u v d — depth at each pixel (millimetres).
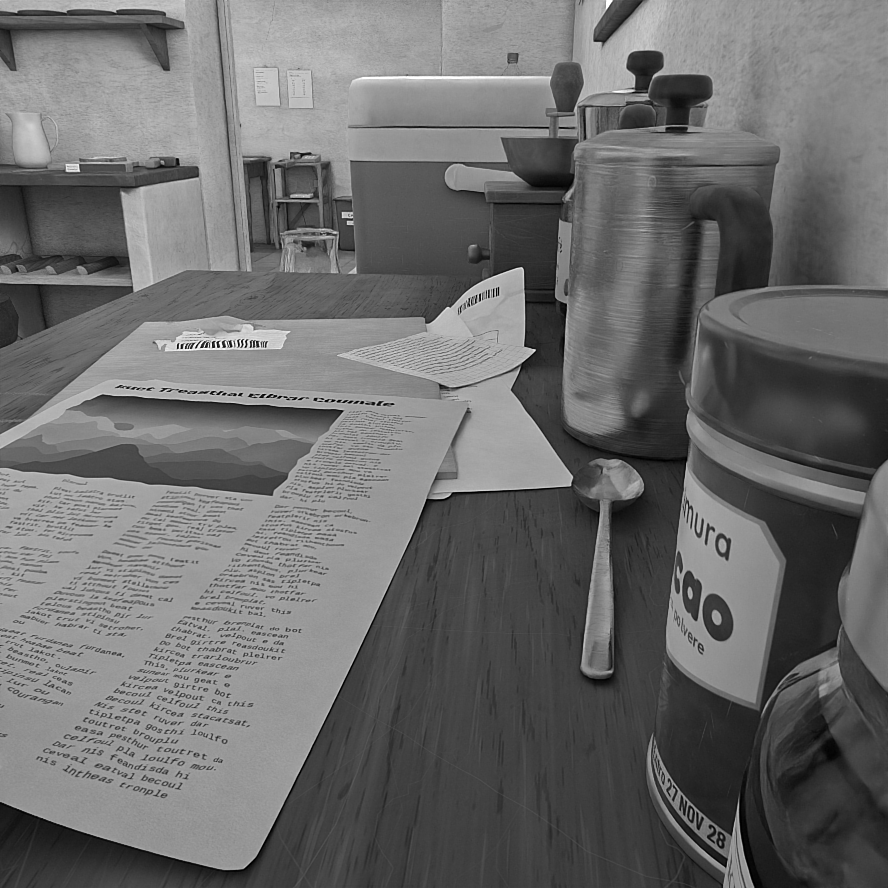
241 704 215
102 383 462
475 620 253
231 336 566
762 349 132
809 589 136
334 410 421
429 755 199
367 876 167
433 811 183
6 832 177
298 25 6811
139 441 377
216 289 749
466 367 505
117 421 404
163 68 3059
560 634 246
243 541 298
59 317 3482
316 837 176
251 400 435
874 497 82
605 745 202
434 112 875
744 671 150
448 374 486
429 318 642
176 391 449
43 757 188
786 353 128
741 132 339
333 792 188
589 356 371
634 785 190
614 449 375
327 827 179
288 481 339
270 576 276
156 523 310
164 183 2899
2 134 3223
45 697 210
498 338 540
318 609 257
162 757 195
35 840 175
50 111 3173
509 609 259
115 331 598
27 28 3012
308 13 6769
